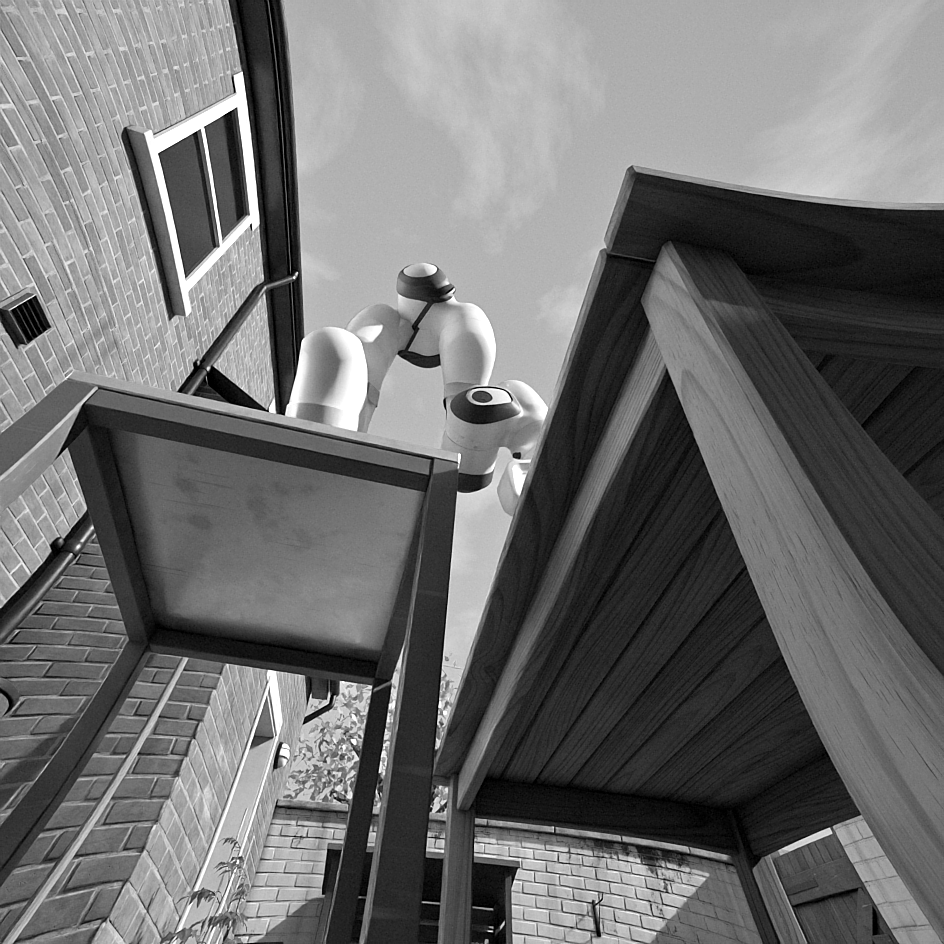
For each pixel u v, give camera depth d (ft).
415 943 0.986
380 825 1.102
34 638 9.303
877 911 13.602
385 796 1.124
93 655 9.202
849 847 13.977
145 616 2.509
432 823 16.795
